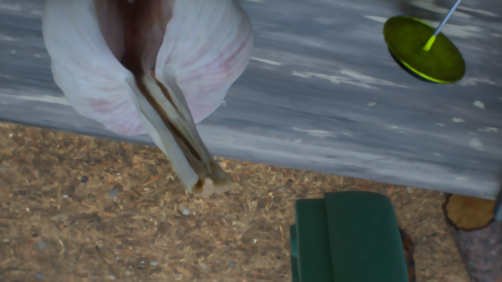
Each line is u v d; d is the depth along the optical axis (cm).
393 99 31.0
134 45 25.1
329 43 28.9
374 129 32.2
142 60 24.4
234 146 32.8
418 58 26.6
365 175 34.3
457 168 34.1
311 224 10.1
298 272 10.1
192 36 23.9
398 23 27.5
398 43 26.7
